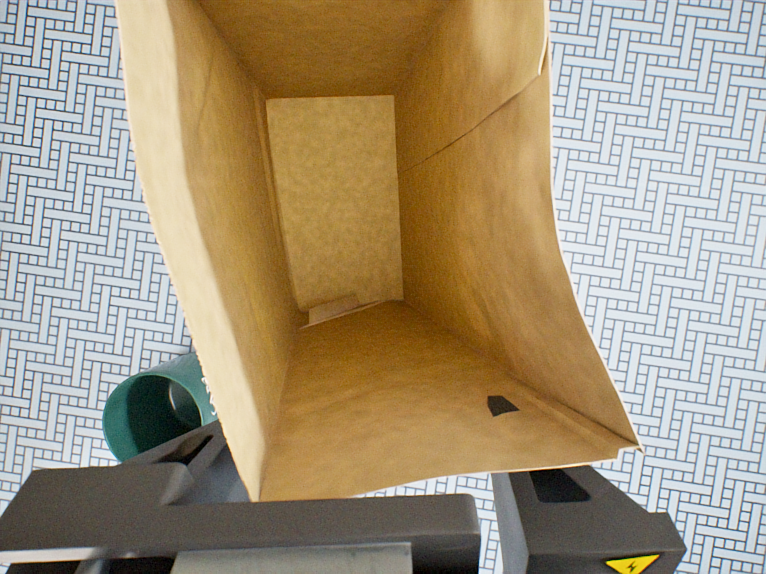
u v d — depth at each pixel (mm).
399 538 78
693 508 455
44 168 469
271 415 147
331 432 135
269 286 205
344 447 125
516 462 103
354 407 149
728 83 441
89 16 462
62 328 473
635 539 98
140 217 466
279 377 179
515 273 118
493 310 150
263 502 84
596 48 444
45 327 474
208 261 122
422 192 216
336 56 208
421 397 147
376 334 230
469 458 107
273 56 207
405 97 246
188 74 126
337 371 185
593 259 451
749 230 444
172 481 90
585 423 113
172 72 112
